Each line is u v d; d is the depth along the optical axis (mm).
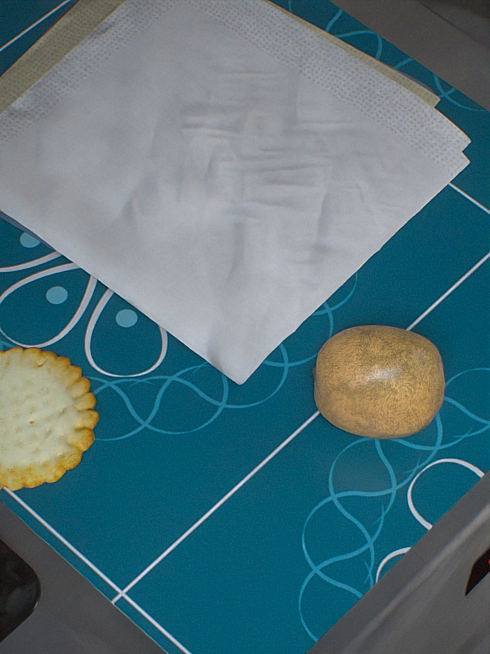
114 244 663
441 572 624
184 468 630
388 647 697
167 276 656
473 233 686
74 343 658
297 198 677
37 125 697
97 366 653
